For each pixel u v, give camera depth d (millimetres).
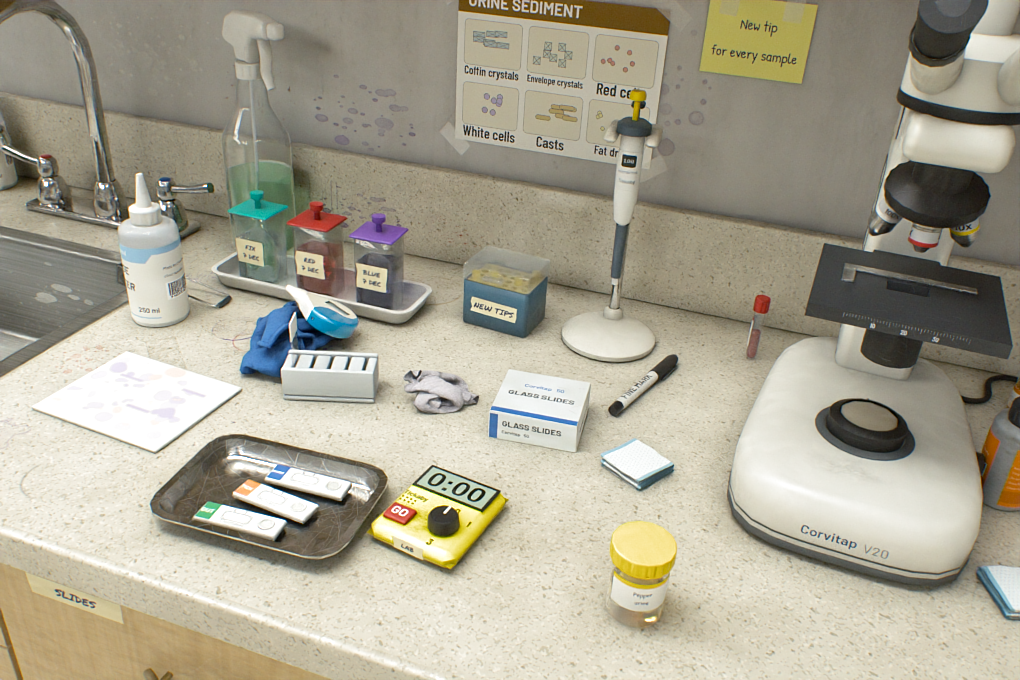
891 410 767
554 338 1012
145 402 848
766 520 713
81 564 670
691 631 640
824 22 913
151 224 940
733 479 752
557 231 1102
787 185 1001
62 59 1266
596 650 620
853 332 831
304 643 620
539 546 709
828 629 649
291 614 633
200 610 644
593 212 1074
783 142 981
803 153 979
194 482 745
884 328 645
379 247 991
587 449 828
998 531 757
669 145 1026
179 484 729
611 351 968
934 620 663
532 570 685
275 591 651
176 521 685
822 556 701
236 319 1010
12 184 1327
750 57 951
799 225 1016
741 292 1056
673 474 802
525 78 1046
